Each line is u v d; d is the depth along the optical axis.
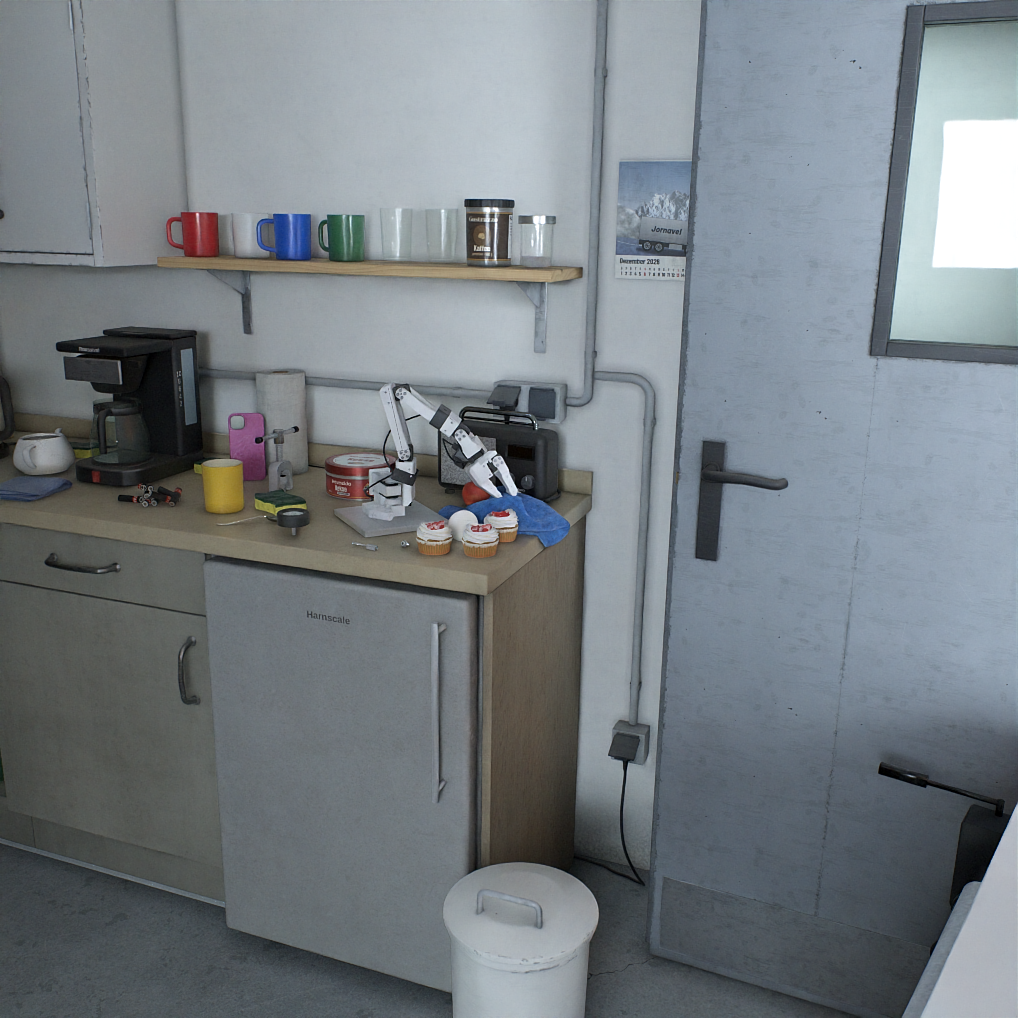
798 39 1.659
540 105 2.135
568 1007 1.667
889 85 1.623
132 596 2.116
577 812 2.520
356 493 2.204
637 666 2.341
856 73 1.637
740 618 1.932
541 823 2.230
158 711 2.168
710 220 1.782
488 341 2.303
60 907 2.320
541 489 2.161
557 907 1.684
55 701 2.271
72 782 2.315
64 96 2.188
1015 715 1.773
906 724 1.853
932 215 1.926
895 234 1.666
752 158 1.730
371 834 1.993
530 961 1.592
